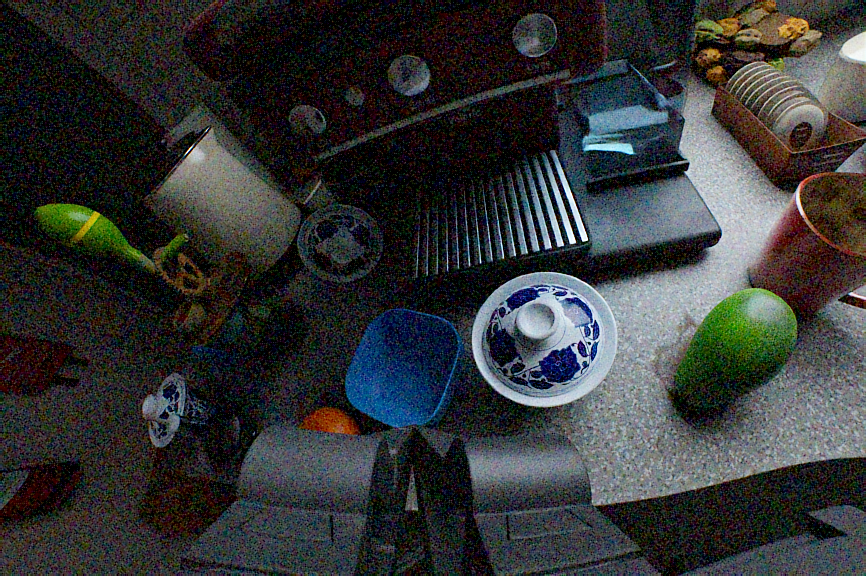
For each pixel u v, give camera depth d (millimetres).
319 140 152
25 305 743
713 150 300
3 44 394
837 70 235
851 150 207
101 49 336
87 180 629
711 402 176
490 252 273
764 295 153
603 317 198
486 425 249
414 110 142
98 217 167
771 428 172
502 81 130
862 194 148
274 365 359
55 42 392
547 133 303
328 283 394
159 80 387
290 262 411
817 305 171
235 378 373
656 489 185
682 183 261
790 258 167
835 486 626
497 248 272
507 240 273
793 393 175
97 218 166
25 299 744
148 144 580
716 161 292
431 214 343
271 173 558
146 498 909
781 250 174
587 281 280
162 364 1176
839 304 185
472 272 273
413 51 116
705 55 331
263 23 93
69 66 419
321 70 122
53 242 767
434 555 61
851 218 160
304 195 535
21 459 691
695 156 304
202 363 415
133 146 574
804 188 160
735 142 294
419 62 117
